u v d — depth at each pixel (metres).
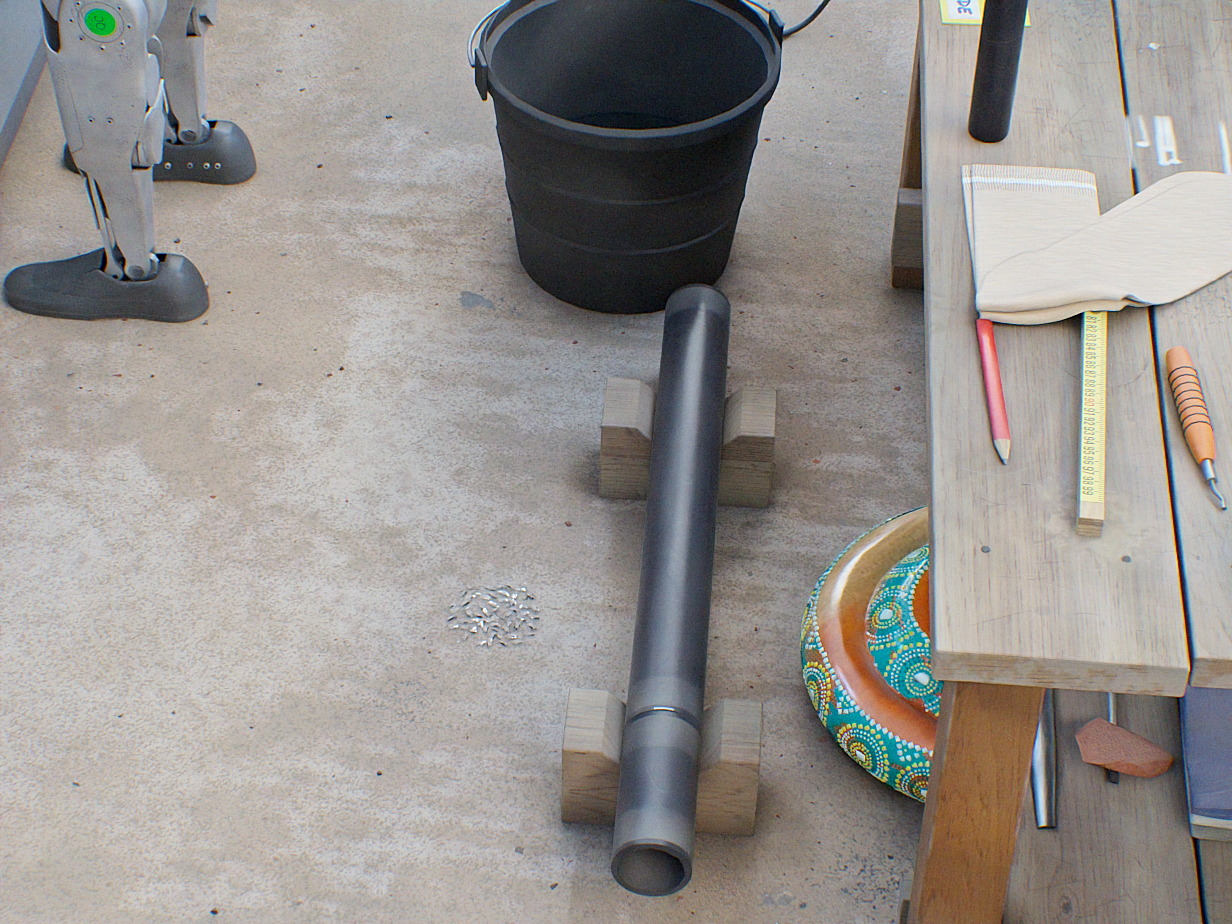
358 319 2.701
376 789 2.236
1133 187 2.040
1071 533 1.729
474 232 2.815
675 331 2.523
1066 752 2.085
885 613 2.295
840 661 2.260
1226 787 2.026
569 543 2.464
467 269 2.767
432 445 2.561
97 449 2.544
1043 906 1.970
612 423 2.455
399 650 2.357
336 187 2.868
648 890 2.087
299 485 2.514
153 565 2.429
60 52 2.480
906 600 2.299
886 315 2.728
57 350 2.653
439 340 2.680
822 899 2.161
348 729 2.285
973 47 2.154
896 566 2.349
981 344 1.862
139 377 2.625
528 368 2.651
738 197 2.690
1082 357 1.844
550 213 2.643
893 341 2.697
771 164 2.921
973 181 2.009
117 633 2.363
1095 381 1.819
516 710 2.307
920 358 2.678
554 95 2.787
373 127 2.954
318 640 2.363
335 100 2.991
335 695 2.314
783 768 2.265
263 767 2.251
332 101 2.989
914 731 2.207
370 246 2.792
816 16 3.095
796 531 2.484
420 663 2.346
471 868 2.175
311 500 2.499
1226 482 1.770
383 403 2.605
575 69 2.786
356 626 2.378
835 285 2.763
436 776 2.248
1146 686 1.654
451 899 2.151
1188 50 2.159
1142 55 2.152
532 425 2.587
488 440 2.569
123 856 2.175
